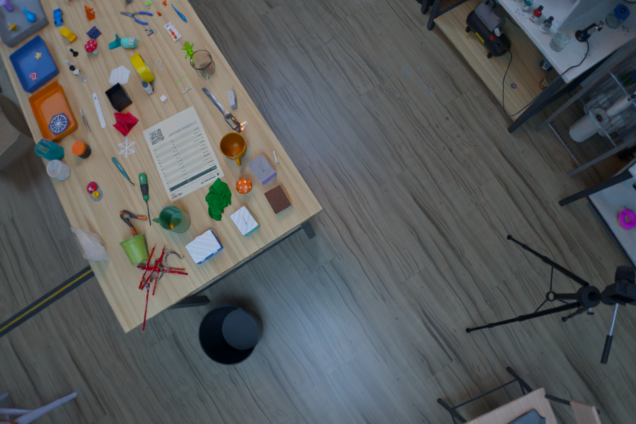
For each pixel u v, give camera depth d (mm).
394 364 2259
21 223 2431
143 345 2282
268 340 2291
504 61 2479
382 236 2407
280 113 2564
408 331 2296
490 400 2209
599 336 2271
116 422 2188
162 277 1480
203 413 2204
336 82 2603
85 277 2356
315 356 2272
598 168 2482
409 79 2605
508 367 2234
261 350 2279
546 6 1810
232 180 1553
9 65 1670
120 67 1652
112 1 1727
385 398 2221
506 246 2389
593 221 2413
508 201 2443
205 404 2215
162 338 2291
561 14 1801
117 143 1587
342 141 2524
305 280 2359
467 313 2313
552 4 1812
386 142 2521
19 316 2303
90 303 2331
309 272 2368
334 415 2203
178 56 1662
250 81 2610
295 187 1546
